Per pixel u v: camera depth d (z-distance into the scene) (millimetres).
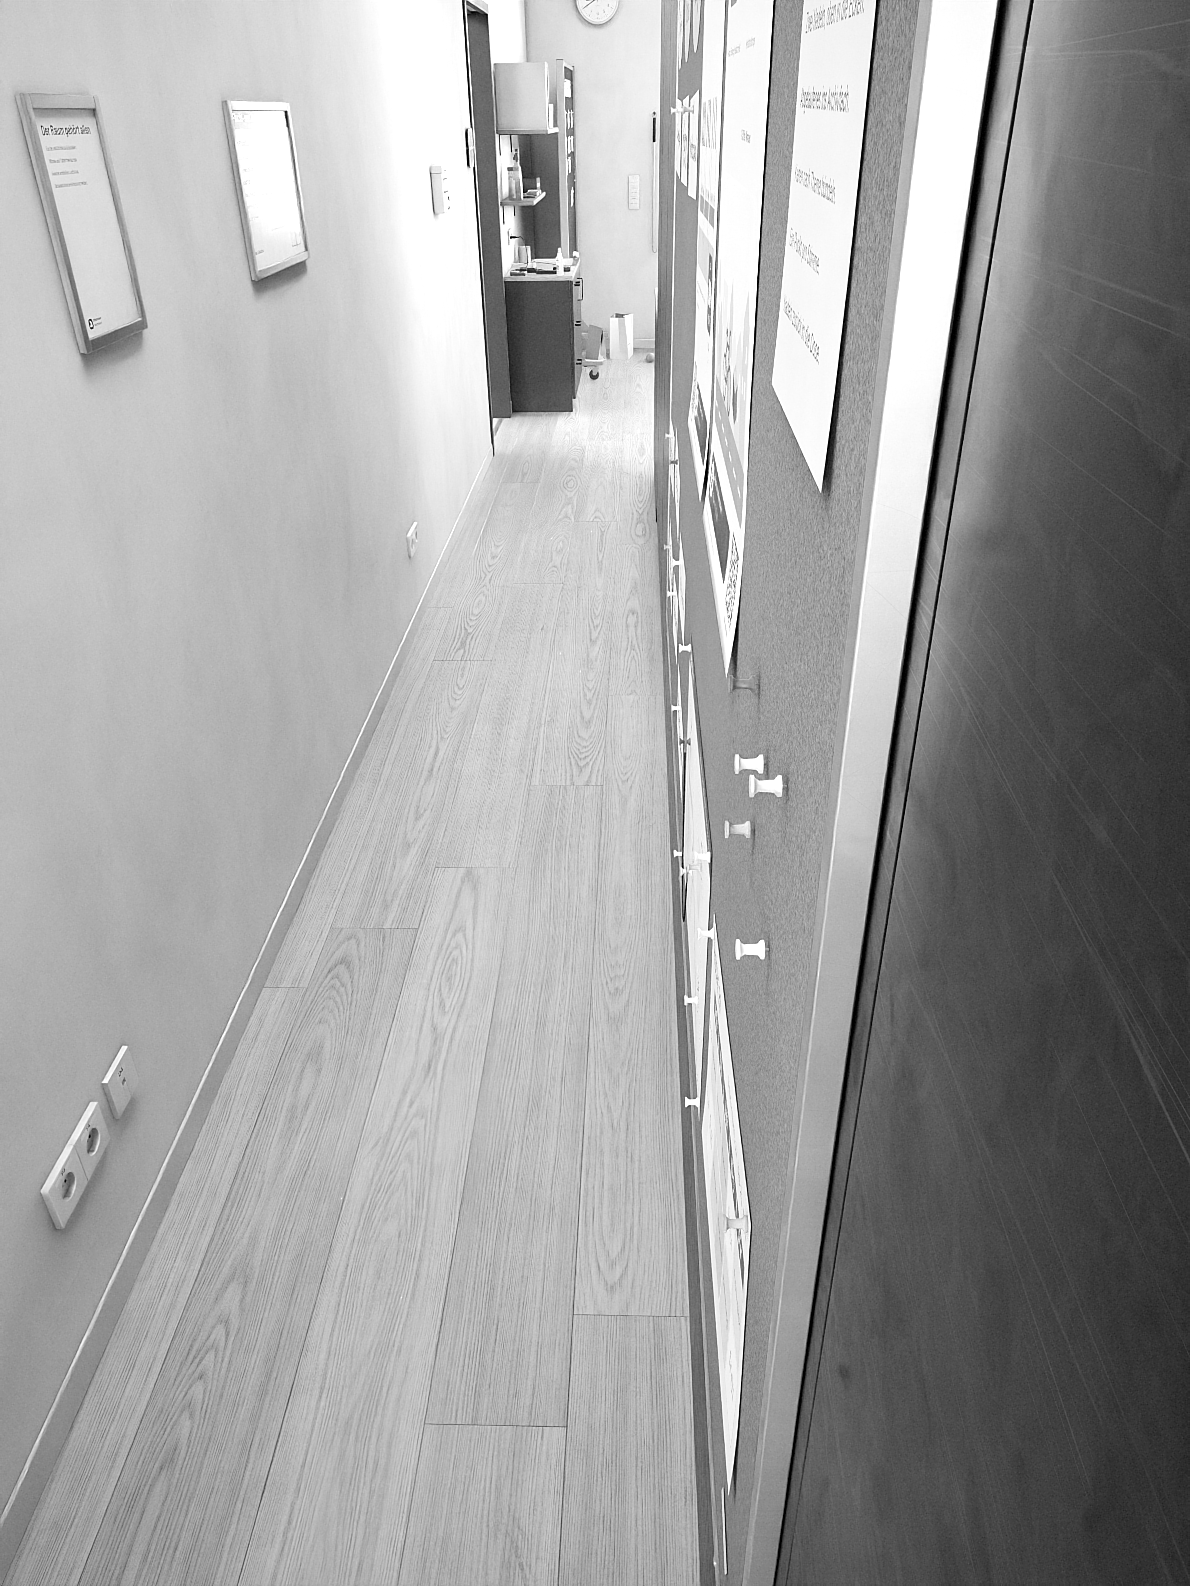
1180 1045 142
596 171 8364
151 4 1876
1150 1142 150
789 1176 400
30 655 1504
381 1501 1525
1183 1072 141
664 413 3081
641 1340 1718
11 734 1459
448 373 4776
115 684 1747
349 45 3144
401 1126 2087
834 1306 387
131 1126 1811
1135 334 156
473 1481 1545
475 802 3071
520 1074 2196
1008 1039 207
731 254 684
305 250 2710
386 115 3601
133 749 1810
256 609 2388
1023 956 199
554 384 7023
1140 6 155
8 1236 1461
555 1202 1937
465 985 2423
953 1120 242
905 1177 285
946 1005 248
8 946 1455
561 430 6698
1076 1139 175
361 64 3279
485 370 5922
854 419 296
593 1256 1844
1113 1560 162
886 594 276
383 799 3091
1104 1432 165
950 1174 245
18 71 1477
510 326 6850
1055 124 186
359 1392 1654
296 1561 1464
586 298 8828
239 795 2291
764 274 512
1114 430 162
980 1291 223
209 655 2128
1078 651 175
